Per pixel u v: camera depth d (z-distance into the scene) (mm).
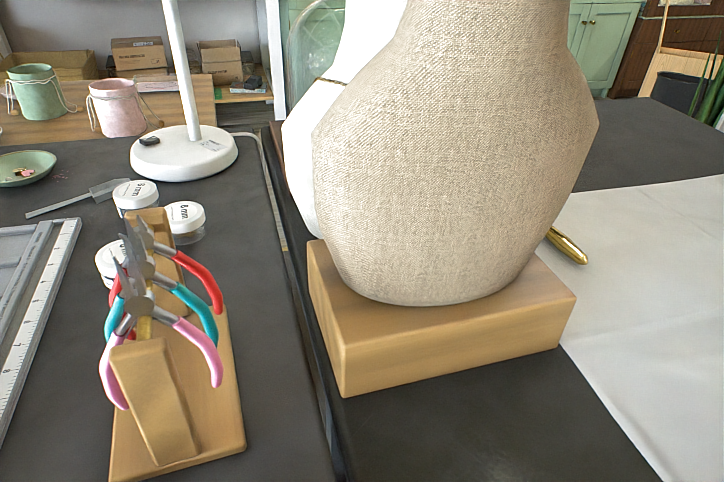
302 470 307
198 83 1010
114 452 303
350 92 268
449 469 312
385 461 315
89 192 571
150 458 300
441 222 296
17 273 435
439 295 340
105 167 622
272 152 675
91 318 407
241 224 528
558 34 247
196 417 324
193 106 614
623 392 366
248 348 387
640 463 320
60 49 2807
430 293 338
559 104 270
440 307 349
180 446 289
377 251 312
